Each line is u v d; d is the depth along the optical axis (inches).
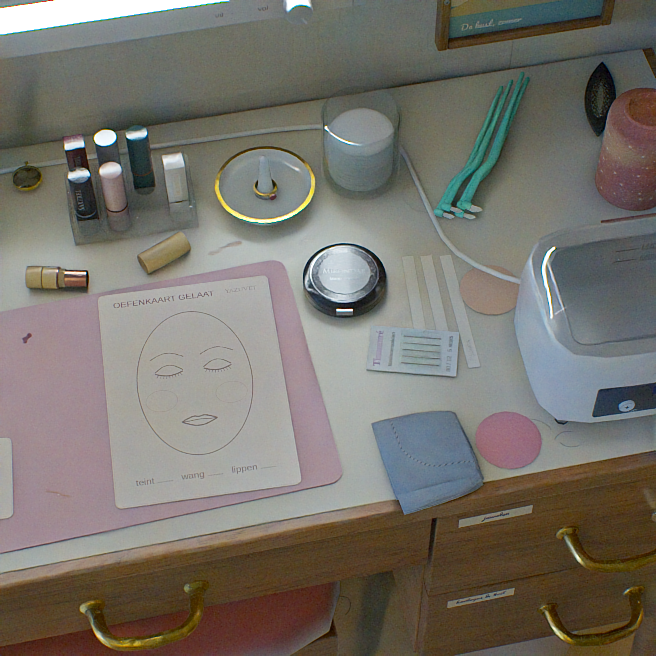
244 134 56.42
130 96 56.19
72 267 53.12
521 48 58.42
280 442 48.89
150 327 51.49
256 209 54.20
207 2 51.34
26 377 50.43
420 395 50.03
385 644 76.99
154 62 55.06
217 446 48.82
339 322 51.72
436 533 49.74
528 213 54.37
